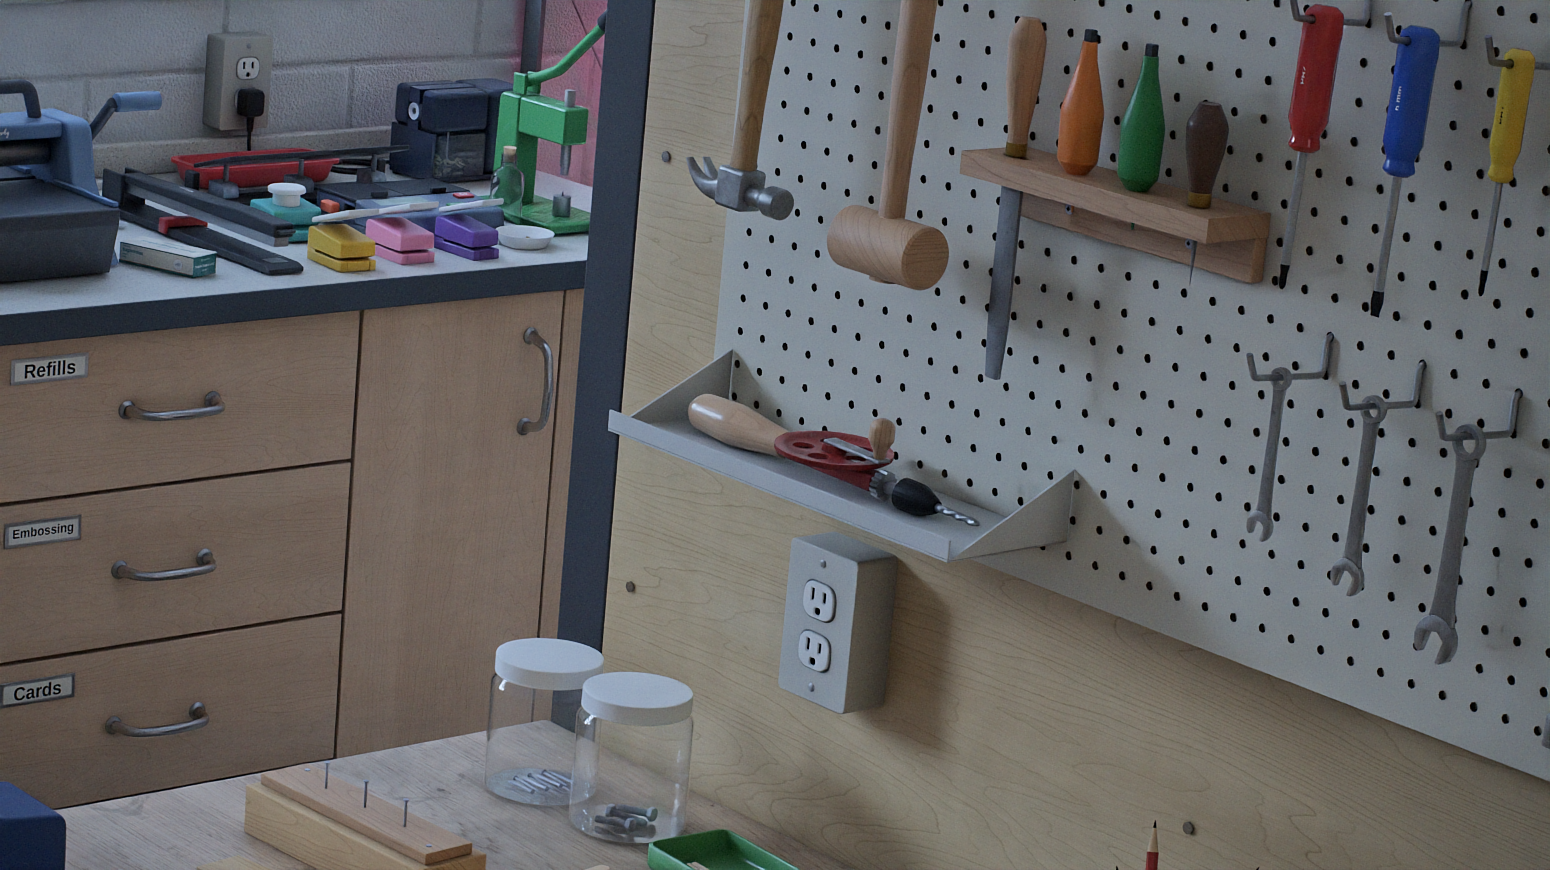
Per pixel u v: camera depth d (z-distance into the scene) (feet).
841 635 8.927
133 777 13.460
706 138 9.340
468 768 9.594
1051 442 8.383
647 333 9.582
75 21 14.824
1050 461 8.391
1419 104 7.302
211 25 15.265
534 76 14.766
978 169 8.198
